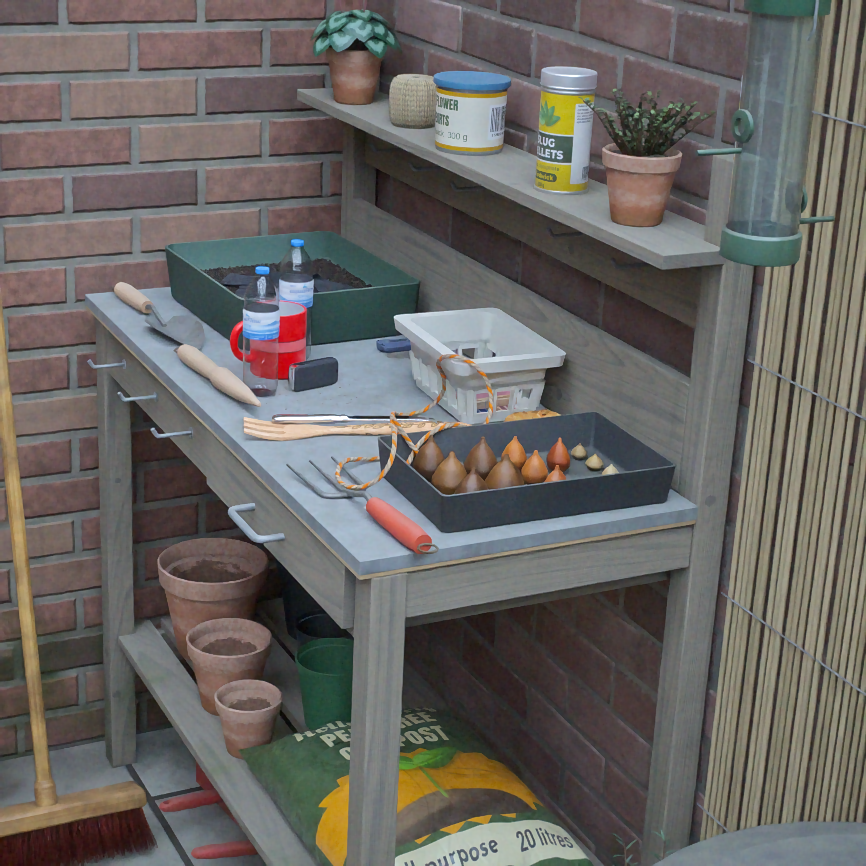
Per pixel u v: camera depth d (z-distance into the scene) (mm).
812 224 1944
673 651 2204
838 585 1946
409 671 2951
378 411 2378
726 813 2210
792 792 2073
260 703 2708
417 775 2404
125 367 2744
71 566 3049
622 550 2093
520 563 2032
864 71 1813
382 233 2845
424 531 1950
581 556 2069
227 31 2850
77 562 3052
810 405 1959
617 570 2100
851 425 1894
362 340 2672
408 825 2312
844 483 1919
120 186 2858
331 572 2018
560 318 2361
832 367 1918
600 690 2490
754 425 2085
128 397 2881
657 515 2091
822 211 1900
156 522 3094
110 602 2994
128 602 3010
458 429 2190
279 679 2905
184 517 3115
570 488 2049
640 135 2027
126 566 2985
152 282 2939
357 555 1939
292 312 2519
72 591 3066
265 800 2564
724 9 2042
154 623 3160
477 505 2004
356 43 2756
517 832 2332
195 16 2818
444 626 2938
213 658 2719
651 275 2185
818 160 1900
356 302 2636
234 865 2851
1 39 2696
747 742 2150
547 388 2415
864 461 1882
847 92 1837
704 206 2128
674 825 2282
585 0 2309
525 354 2317
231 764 2652
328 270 2880
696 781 2296
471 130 2423
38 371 2902
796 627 2029
